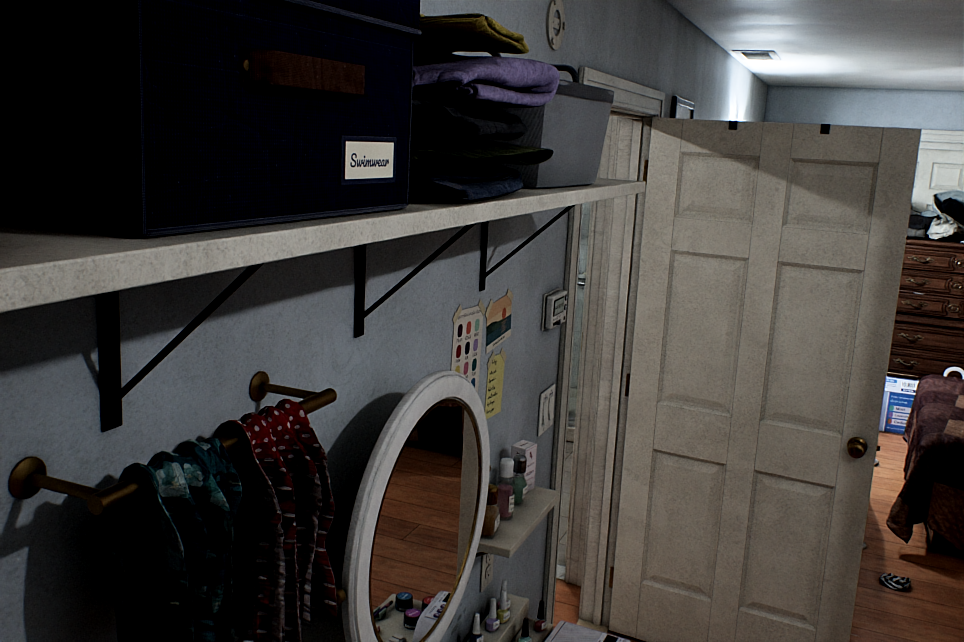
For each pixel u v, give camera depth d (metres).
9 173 0.591
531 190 1.267
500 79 1.013
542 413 2.304
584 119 1.386
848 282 2.921
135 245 0.526
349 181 0.755
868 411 2.950
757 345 3.079
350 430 1.374
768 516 3.156
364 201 0.784
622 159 3.227
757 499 3.170
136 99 0.534
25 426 0.807
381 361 1.443
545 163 1.293
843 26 3.525
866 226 2.874
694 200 3.104
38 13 0.558
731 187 3.041
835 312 2.952
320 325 1.256
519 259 2.011
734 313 3.106
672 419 3.257
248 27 0.617
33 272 0.443
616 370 3.352
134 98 0.536
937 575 4.145
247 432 0.934
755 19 3.464
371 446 1.446
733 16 3.416
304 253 0.667
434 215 0.872
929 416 4.675
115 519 0.839
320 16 0.691
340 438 1.348
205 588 0.846
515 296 2.016
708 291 3.130
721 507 3.225
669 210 3.145
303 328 1.216
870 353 2.920
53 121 0.567
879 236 2.854
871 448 2.963
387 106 0.800
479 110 1.149
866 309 2.905
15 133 0.583
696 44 3.801
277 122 0.659
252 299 1.101
